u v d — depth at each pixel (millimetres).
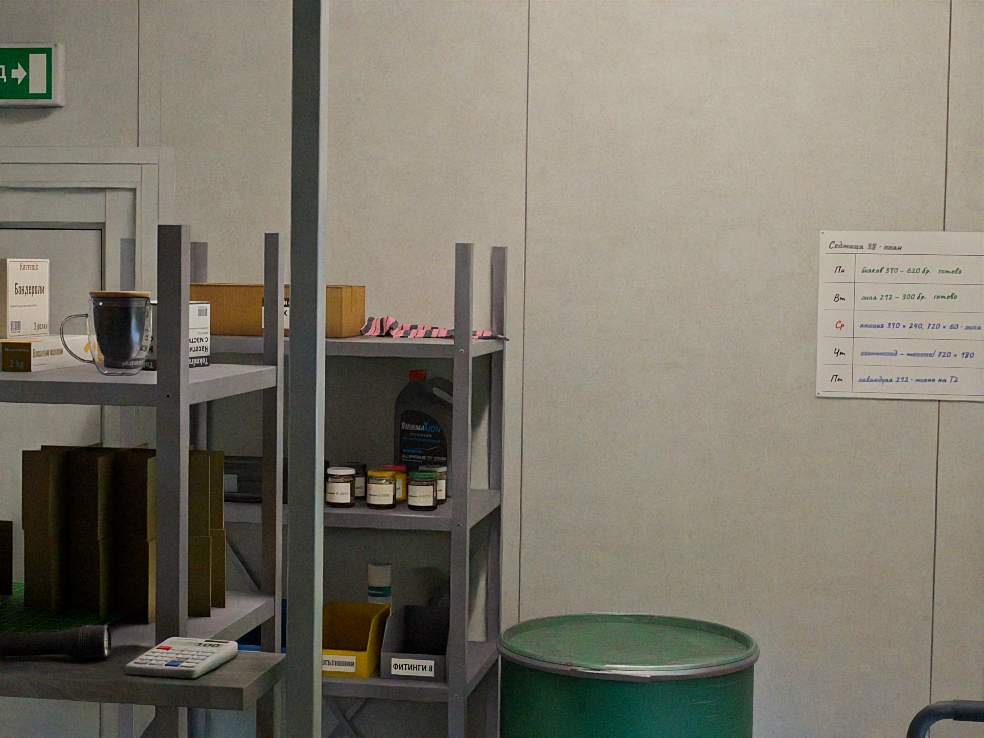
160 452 2429
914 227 4153
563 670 3726
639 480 4294
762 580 4257
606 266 4280
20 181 4522
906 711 4215
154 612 2680
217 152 4430
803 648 4249
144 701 2212
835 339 4194
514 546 4355
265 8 4389
